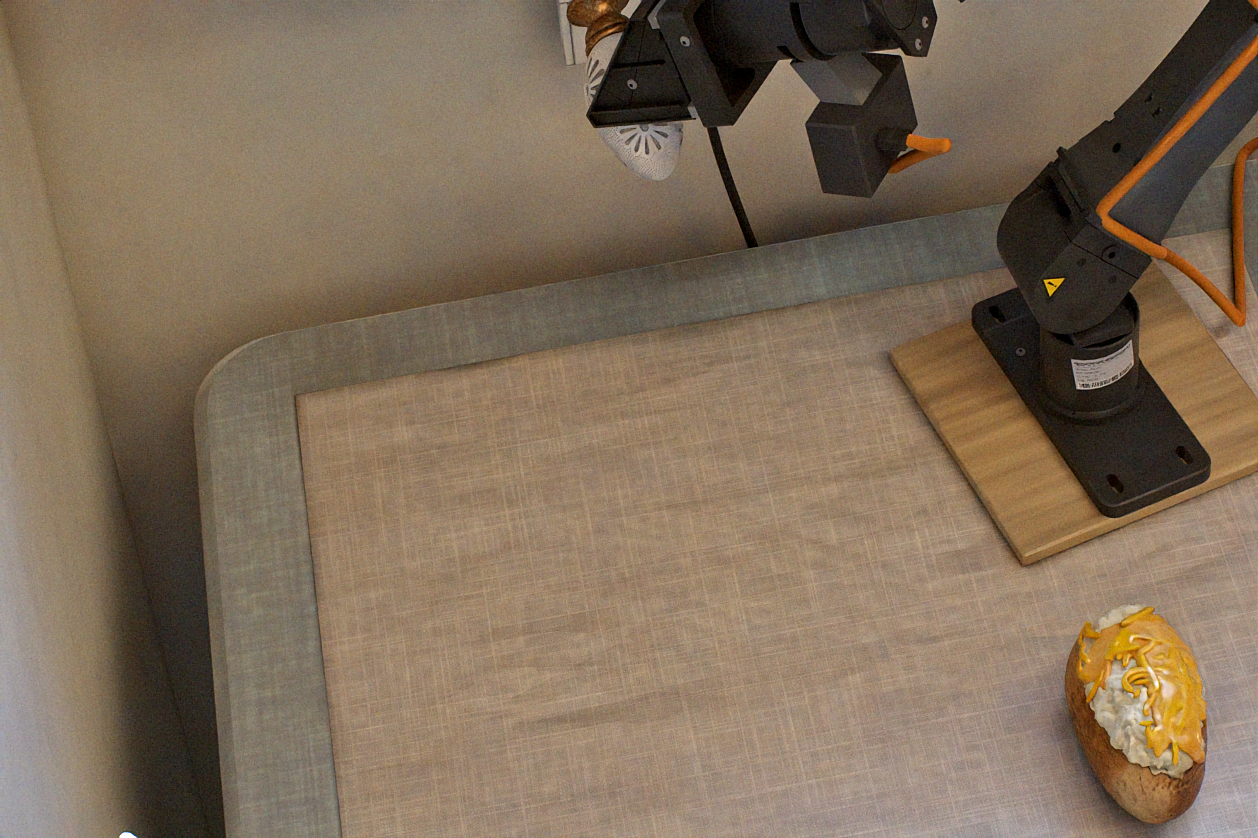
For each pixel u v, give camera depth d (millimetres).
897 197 2254
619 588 1994
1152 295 2108
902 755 1889
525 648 1969
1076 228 1926
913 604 1965
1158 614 1943
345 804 1900
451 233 2215
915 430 2061
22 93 2072
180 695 2460
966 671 1927
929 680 1925
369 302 2242
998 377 2070
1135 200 1919
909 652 1940
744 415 2083
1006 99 2213
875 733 1902
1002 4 2160
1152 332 2085
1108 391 2010
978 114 2217
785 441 2065
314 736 1938
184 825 2377
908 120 1869
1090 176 1930
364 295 2238
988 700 1911
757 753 1900
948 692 1917
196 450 2117
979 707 1908
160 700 2350
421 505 2055
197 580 2386
